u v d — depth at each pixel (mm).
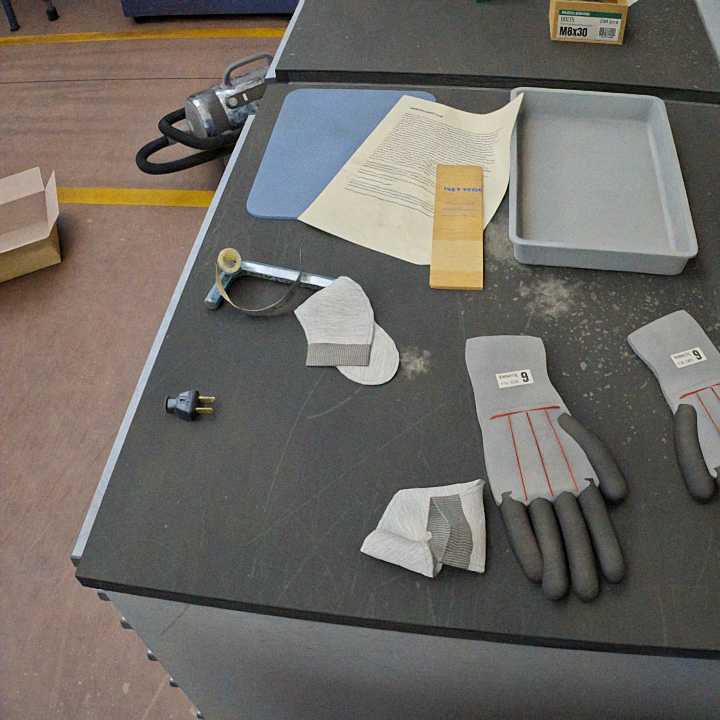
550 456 657
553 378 737
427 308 805
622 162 944
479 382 723
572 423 678
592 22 1122
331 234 887
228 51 3054
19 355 2052
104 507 673
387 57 1142
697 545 618
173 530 655
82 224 2396
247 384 754
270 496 672
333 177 949
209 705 889
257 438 712
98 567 636
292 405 734
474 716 764
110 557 641
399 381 746
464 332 781
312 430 715
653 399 715
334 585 617
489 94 1061
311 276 822
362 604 605
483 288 819
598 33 1134
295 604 608
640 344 742
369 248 869
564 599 597
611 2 1171
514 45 1149
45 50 3206
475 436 701
